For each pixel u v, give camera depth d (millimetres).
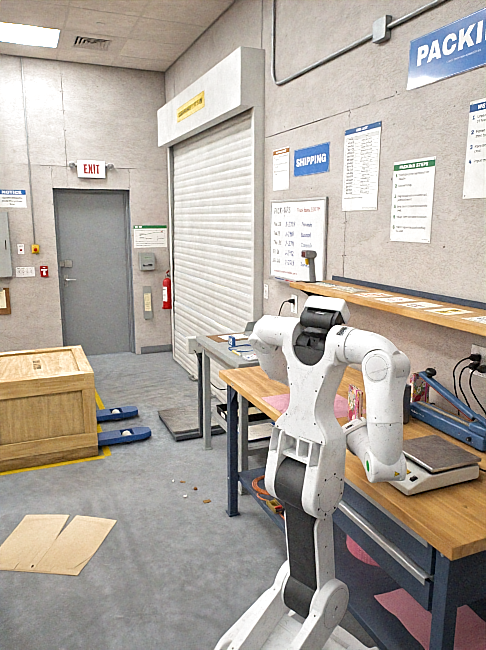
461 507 1613
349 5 2928
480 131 2168
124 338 7013
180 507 3273
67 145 6174
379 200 2812
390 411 1338
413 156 2548
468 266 2284
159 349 7062
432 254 2479
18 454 3746
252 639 1652
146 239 6730
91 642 2229
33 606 2435
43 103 5997
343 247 3160
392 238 2733
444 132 2354
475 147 2198
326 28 3153
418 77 2475
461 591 1607
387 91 2688
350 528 1945
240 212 4497
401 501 1647
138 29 5001
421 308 2225
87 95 6161
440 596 1523
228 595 2508
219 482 3584
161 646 2209
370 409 1365
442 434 2160
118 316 6929
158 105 6492
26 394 3693
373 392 1364
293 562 1693
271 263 4053
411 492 1665
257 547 2875
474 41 2165
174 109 5500
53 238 6298
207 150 5193
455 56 2262
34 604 2448
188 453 4026
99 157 6335
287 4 3562
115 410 4726
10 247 6103
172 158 6309
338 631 1874
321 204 3323
